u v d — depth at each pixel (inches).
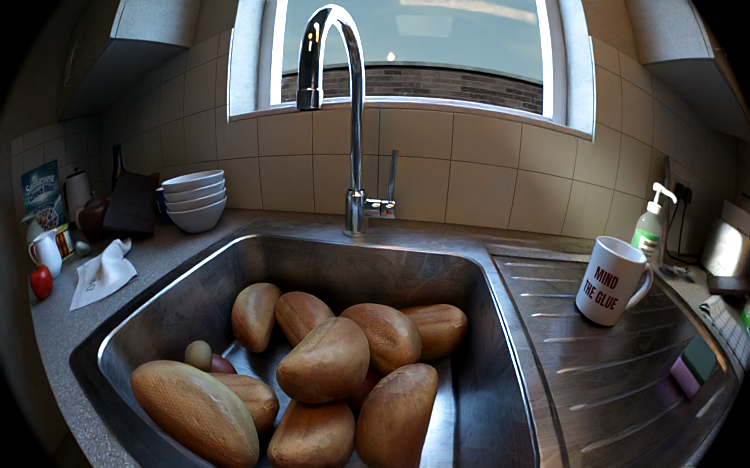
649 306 8.49
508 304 10.38
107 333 6.11
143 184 19.29
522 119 16.57
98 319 6.65
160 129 22.37
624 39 9.38
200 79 19.20
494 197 19.31
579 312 9.52
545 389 5.85
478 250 15.87
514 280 12.76
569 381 6.06
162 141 22.99
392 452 6.84
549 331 8.69
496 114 16.94
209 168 23.17
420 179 19.98
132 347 7.33
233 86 20.02
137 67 15.84
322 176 21.39
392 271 16.65
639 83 10.78
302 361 7.95
